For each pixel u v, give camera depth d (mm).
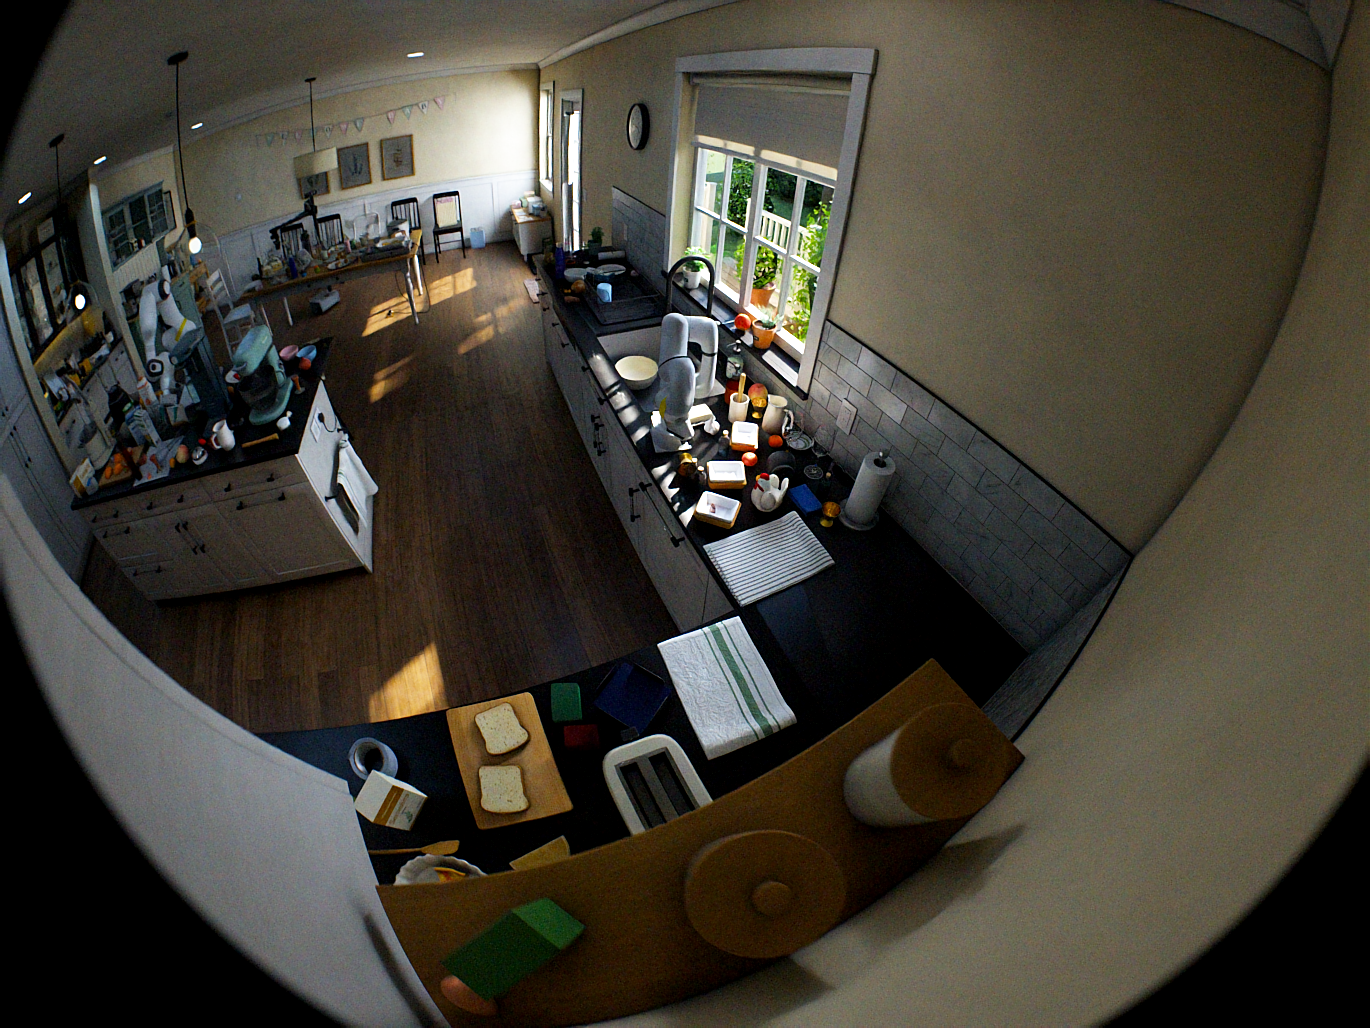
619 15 2223
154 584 924
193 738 92
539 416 3075
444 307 4321
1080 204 738
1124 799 122
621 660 959
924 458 1275
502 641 1713
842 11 1116
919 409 1263
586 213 3990
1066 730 319
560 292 2644
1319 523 105
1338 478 99
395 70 3542
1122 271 691
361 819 438
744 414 1761
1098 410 793
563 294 2623
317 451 1564
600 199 3537
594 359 2063
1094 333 777
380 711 1250
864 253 1336
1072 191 746
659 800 563
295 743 509
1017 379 974
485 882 206
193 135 2583
